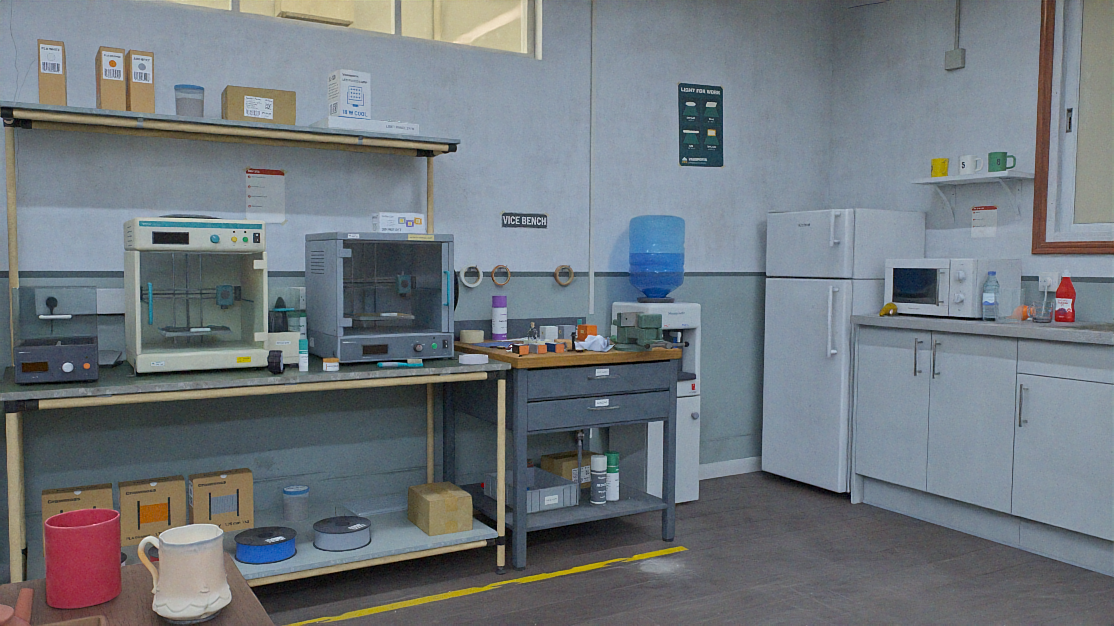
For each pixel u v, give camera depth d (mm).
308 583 3131
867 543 3632
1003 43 4124
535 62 4041
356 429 3706
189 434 3371
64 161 3109
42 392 2456
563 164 4147
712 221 4628
